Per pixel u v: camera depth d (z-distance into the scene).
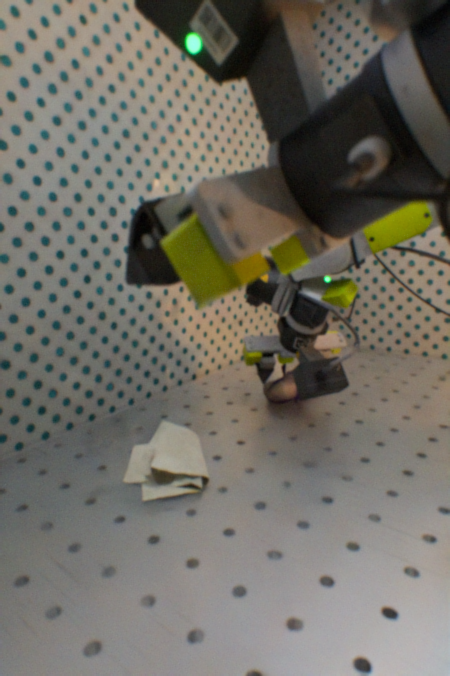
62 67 0.584
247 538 0.416
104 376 0.695
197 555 0.397
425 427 0.627
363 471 0.521
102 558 0.398
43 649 0.312
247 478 0.516
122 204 0.682
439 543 0.399
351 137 0.152
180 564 0.387
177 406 0.739
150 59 0.690
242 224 0.151
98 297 0.669
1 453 0.582
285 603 0.342
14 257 0.565
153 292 0.753
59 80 0.583
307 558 0.388
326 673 0.287
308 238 0.181
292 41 0.168
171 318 0.793
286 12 0.166
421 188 0.164
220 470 0.536
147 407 0.740
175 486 0.500
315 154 0.171
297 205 0.182
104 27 0.623
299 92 0.174
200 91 0.781
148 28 0.681
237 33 0.155
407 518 0.435
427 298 0.922
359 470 0.524
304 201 0.180
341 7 0.910
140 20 0.668
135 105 0.679
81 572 0.382
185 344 0.829
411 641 0.307
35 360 0.603
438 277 0.900
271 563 0.384
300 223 0.179
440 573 0.365
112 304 0.690
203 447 0.595
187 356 0.837
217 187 0.148
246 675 0.290
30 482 0.527
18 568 0.390
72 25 0.587
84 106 0.614
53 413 0.634
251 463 0.549
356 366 0.912
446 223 0.153
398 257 0.942
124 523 0.445
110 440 0.630
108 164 0.655
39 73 0.562
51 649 0.312
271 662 0.296
